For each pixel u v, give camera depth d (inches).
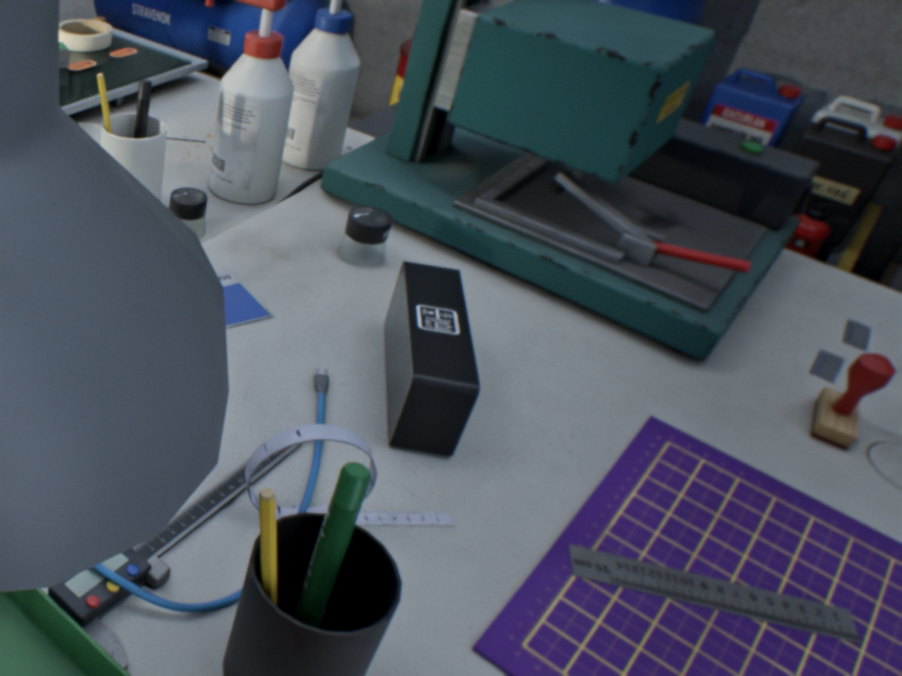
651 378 26.20
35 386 6.68
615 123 26.84
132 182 8.25
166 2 122.89
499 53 28.87
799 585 19.59
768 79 79.34
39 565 7.15
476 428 24.52
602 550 20.68
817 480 22.53
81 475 6.90
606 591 19.69
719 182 31.39
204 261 8.56
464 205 31.58
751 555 20.37
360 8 117.10
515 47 28.35
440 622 19.36
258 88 35.90
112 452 6.97
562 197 32.12
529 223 30.14
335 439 19.72
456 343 23.36
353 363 26.98
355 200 34.44
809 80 80.81
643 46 26.48
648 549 20.65
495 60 29.08
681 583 19.73
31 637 19.16
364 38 118.63
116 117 37.92
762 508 21.59
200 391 7.67
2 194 6.81
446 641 18.96
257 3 34.89
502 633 18.90
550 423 24.63
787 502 21.73
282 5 34.58
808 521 21.18
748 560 20.25
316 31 39.05
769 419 24.57
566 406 25.21
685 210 31.36
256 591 15.77
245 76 36.10
